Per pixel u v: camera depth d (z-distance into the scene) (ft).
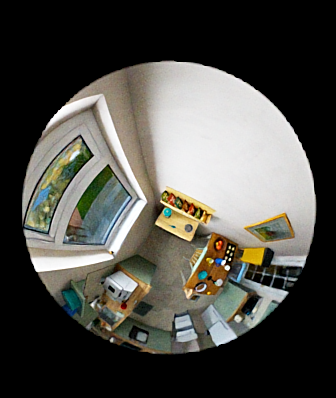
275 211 0.568
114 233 2.651
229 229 2.516
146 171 2.126
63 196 0.512
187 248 5.462
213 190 1.524
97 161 1.015
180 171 1.580
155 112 0.540
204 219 2.483
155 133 0.938
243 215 1.458
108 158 1.209
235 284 2.841
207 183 1.464
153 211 4.531
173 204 2.564
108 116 0.329
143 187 2.434
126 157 1.209
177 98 0.274
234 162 0.747
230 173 0.947
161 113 0.547
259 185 0.656
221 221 2.393
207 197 1.836
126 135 0.847
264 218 0.933
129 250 3.483
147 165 1.886
